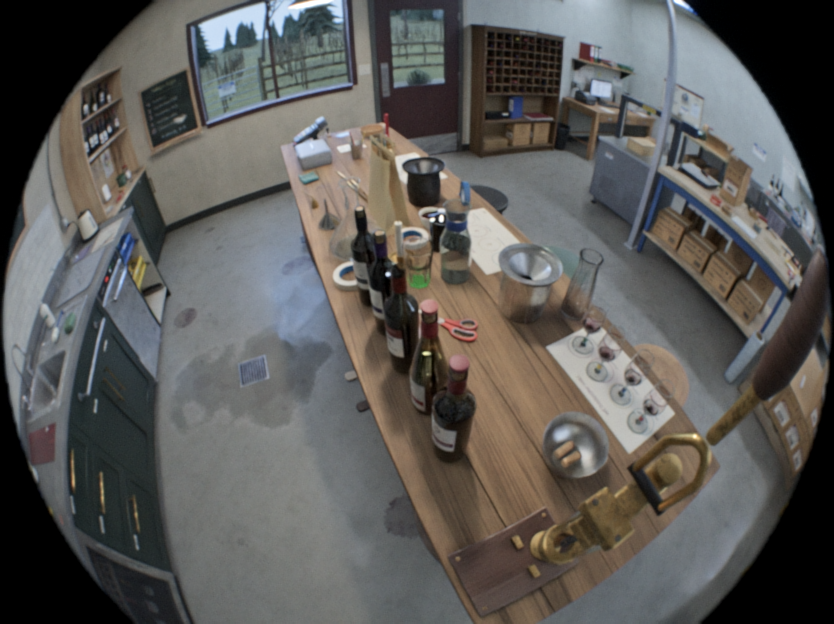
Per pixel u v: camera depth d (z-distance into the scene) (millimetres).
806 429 972
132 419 1475
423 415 809
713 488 1383
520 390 842
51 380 1077
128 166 2593
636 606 1039
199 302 2561
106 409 1246
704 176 2132
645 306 2389
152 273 2406
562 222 3141
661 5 2363
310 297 2539
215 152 3082
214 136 2956
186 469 1635
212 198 3413
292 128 3298
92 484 871
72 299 1307
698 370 1961
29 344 979
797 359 91
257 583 1249
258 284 2665
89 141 1613
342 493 1608
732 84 2237
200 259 2963
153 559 1032
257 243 3056
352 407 1941
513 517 637
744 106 2275
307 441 1800
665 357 1184
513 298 930
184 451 1711
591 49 3431
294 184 1637
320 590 1261
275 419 1886
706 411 1742
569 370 870
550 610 486
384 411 818
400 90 3439
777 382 107
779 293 2484
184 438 1769
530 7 3008
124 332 1665
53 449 706
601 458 657
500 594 517
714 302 2402
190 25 1901
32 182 854
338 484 1640
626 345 916
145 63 1925
